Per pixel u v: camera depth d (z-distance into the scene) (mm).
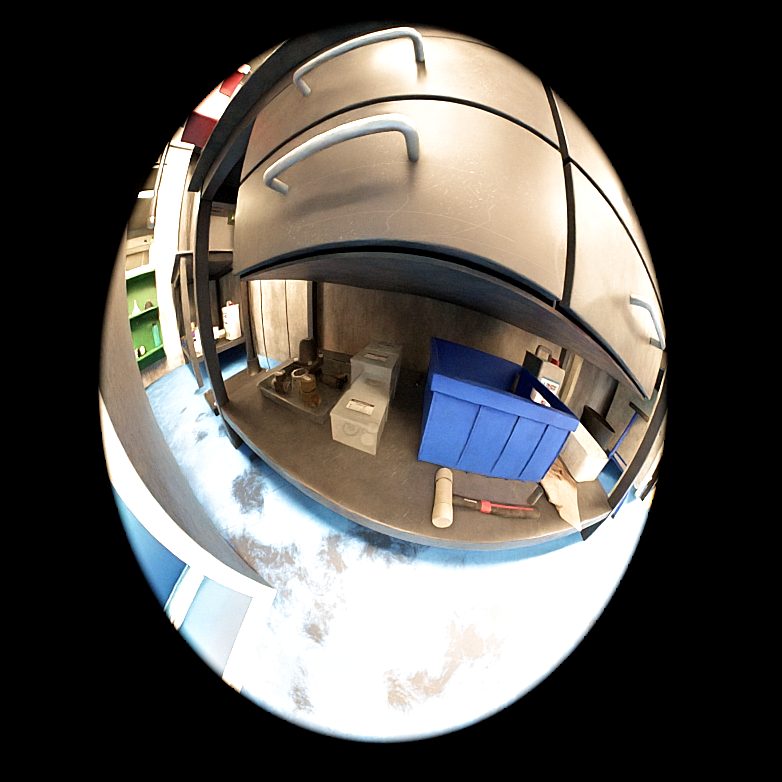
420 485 302
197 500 206
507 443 262
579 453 228
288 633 101
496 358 486
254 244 120
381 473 320
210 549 72
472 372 536
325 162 76
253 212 104
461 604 183
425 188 73
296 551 262
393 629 155
